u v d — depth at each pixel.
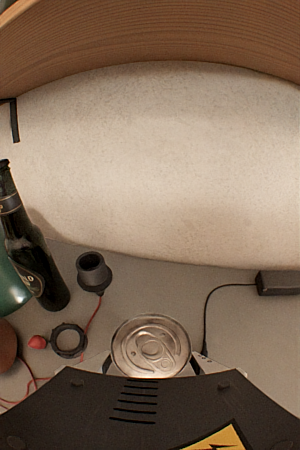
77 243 0.403
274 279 0.247
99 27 0.084
